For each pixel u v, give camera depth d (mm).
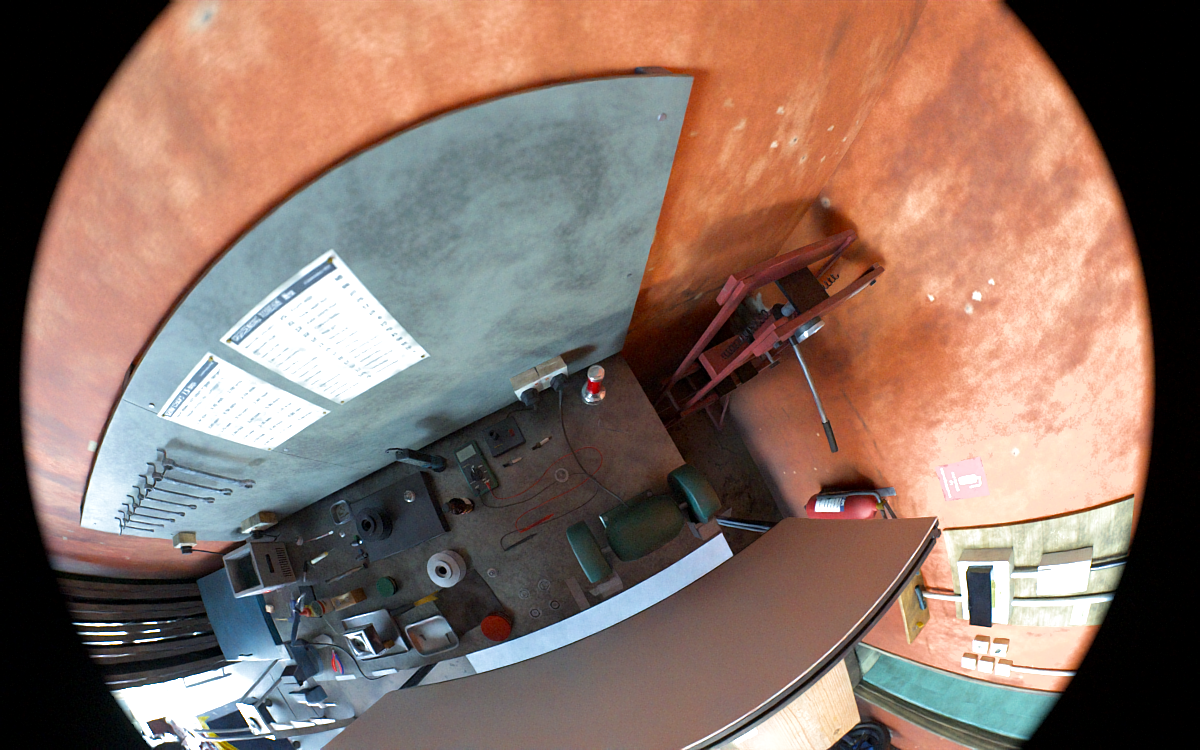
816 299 659
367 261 307
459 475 927
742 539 1686
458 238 358
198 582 629
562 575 842
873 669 1202
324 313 325
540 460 951
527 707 483
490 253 410
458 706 529
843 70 288
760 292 1222
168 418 212
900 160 422
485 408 904
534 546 868
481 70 209
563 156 319
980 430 452
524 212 374
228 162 122
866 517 888
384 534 790
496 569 837
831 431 822
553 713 439
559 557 860
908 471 766
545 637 1307
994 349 368
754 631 455
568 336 762
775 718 624
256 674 1010
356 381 480
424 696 604
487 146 264
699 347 824
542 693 533
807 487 1405
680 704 350
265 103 108
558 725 392
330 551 812
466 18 148
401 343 470
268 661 1114
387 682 1277
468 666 1391
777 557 689
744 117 388
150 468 210
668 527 714
